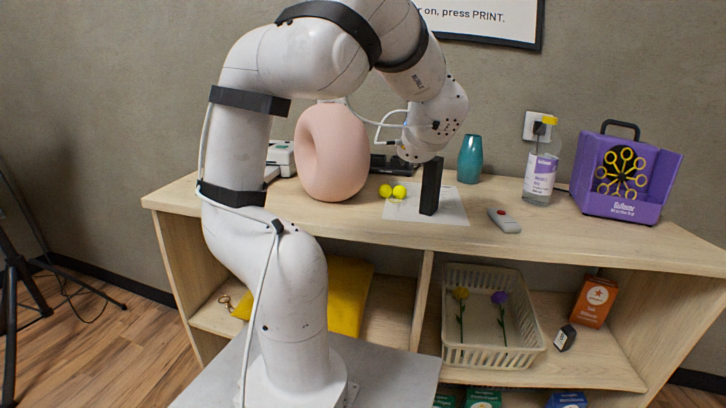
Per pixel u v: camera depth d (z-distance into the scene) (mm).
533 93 835
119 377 1035
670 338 586
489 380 693
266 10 885
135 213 1310
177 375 1104
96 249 1505
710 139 754
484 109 883
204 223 340
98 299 1439
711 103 722
